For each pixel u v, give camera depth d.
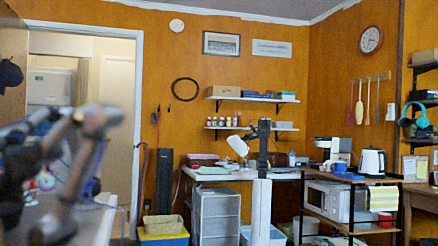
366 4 2.542
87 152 0.751
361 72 2.570
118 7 2.833
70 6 2.732
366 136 2.494
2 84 2.077
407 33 2.231
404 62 2.227
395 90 2.242
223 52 3.066
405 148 2.238
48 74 3.921
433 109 2.298
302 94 3.310
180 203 2.996
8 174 0.851
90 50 3.957
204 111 3.045
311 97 3.245
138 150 2.880
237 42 3.102
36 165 0.802
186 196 2.901
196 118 3.026
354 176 2.081
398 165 2.217
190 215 3.022
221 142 3.092
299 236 2.588
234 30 3.112
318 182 2.492
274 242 2.609
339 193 2.172
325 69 3.034
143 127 2.901
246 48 3.146
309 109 3.272
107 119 0.719
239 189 3.145
